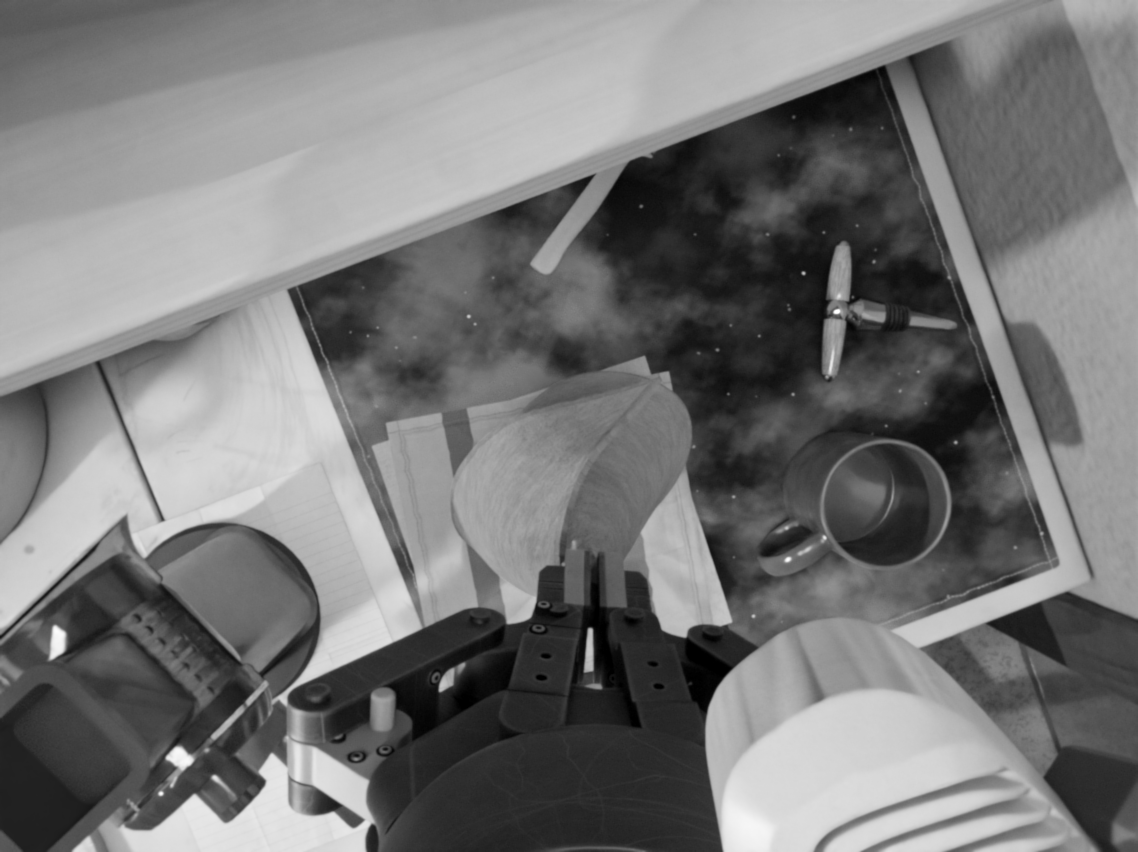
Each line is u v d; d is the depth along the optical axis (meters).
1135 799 0.110
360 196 0.227
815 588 0.745
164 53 0.224
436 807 0.157
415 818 0.160
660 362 0.731
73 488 0.723
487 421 0.726
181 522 0.726
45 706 0.508
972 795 0.096
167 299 0.227
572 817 0.142
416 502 0.727
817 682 0.100
